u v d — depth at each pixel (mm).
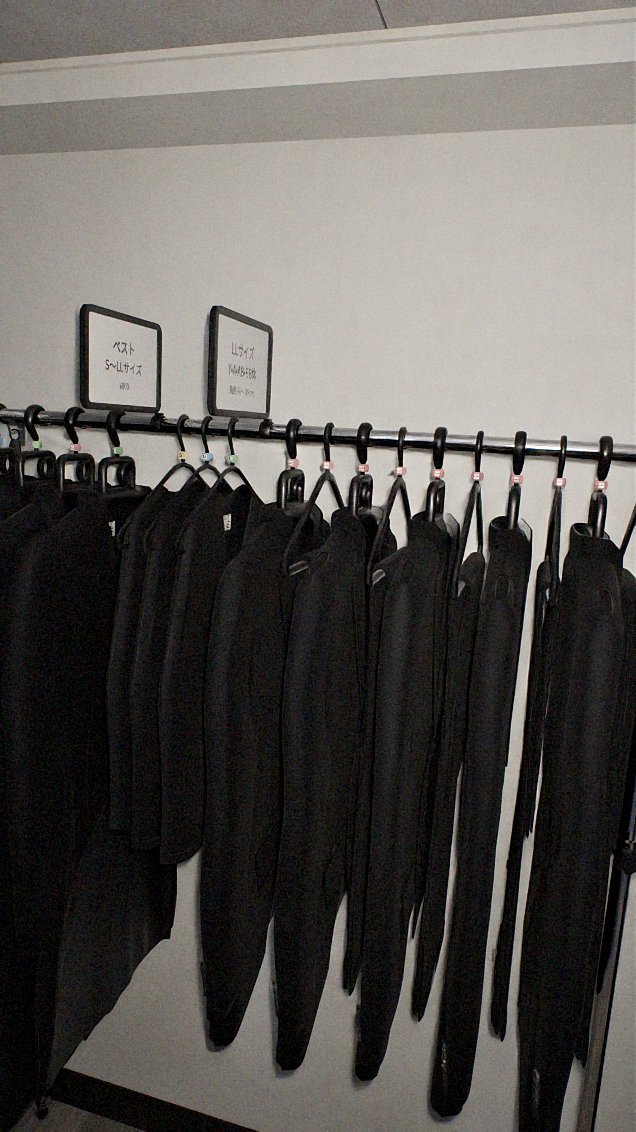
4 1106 1317
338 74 1176
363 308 1445
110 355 1125
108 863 1467
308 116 1316
